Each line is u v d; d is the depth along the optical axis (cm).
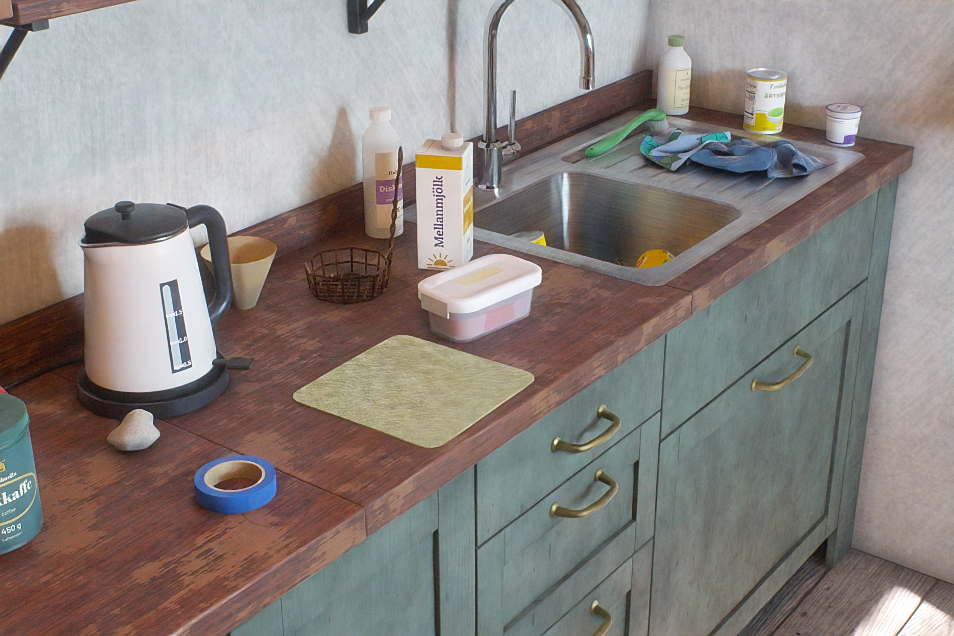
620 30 273.5
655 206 235.5
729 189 235.1
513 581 179.5
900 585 281.9
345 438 156.8
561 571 189.8
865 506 288.9
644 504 204.3
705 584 234.1
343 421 160.5
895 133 257.6
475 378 169.9
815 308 241.4
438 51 228.4
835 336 255.6
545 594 186.9
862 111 260.1
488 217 227.7
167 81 183.4
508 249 209.6
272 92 199.7
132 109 179.8
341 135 214.2
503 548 173.6
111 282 156.3
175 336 159.7
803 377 247.4
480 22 235.8
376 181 209.7
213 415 161.9
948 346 265.4
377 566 152.0
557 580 189.5
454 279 182.7
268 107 199.8
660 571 215.3
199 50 186.6
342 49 209.5
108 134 177.7
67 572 133.2
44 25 143.4
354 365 173.2
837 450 270.6
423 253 201.3
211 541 137.9
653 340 188.2
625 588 206.3
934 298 263.9
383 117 207.0
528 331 182.8
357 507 143.6
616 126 267.1
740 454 232.2
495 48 224.3
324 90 208.5
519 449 170.6
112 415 160.8
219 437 157.2
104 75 174.9
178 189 189.7
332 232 215.4
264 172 202.5
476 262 187.0
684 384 205.1
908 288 266.4
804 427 254.3
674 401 203.8
